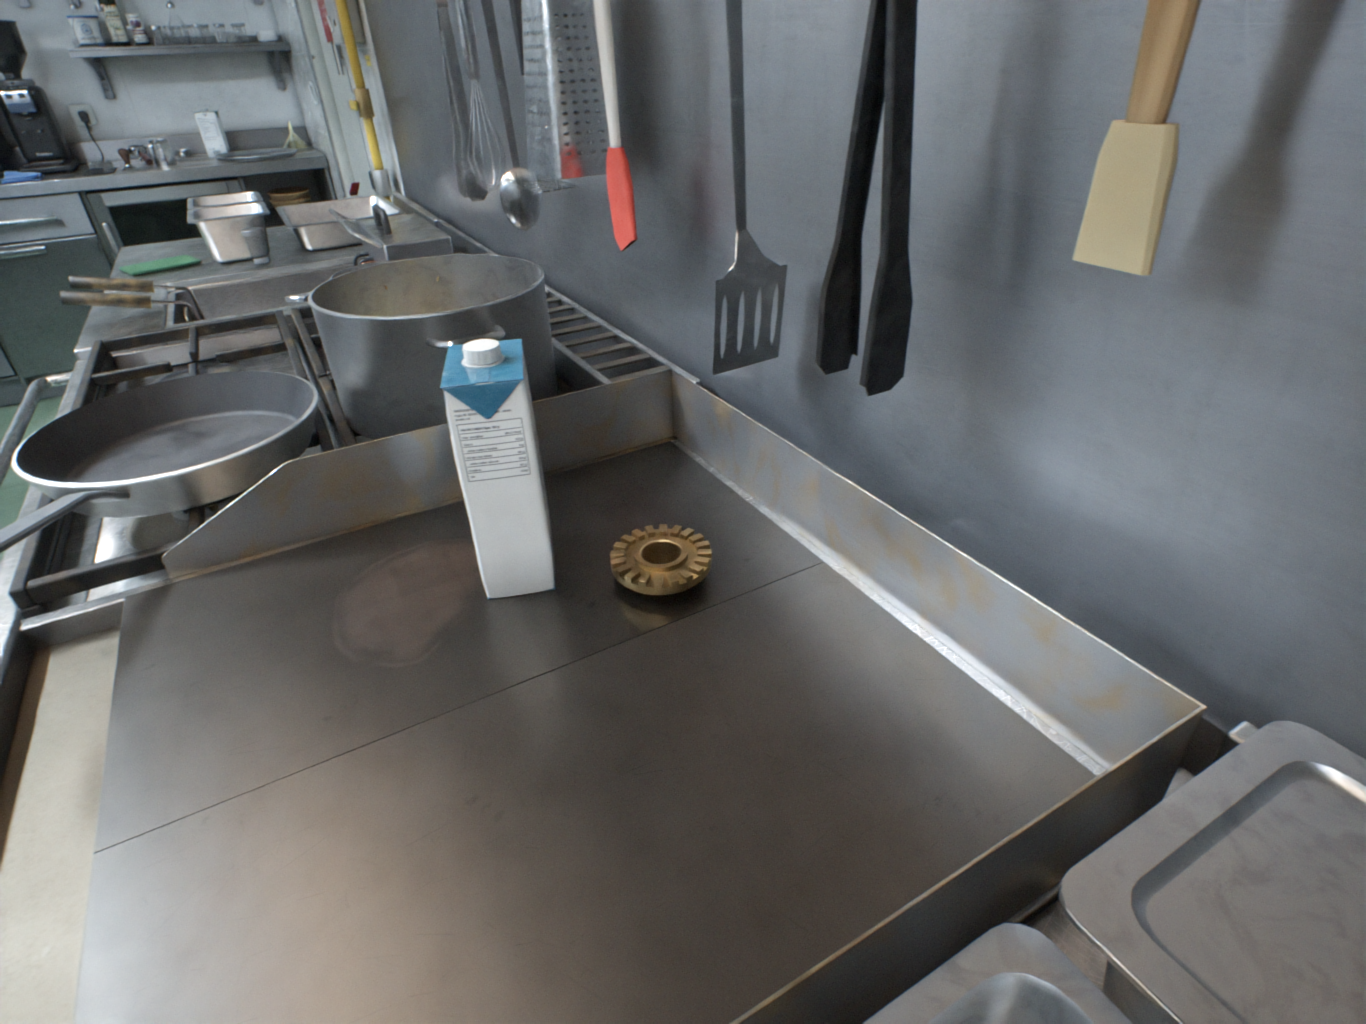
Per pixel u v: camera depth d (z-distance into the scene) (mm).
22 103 3138
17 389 3374
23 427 1024
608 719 511
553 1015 356
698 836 434
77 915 435
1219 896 297
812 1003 306
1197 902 295
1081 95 423
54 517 612
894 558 591
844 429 698
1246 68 353
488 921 396
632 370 1020
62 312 3286
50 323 3282
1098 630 516
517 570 617
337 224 1762
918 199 545
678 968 372
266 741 505
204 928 397
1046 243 468
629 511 739
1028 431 519
